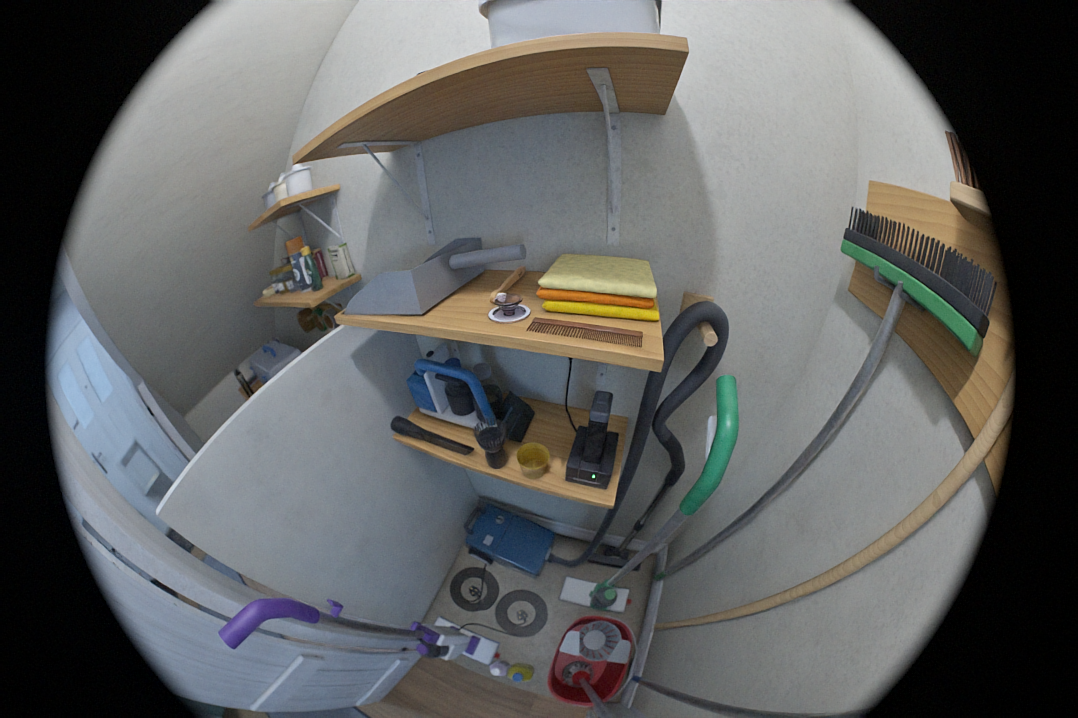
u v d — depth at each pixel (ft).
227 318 2.451
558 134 1.174
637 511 3.061
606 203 1.339
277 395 1.254
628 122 1.014
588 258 1.407
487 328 1.146
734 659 0.801
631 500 2.943
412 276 1.163
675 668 1.363
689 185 1.106
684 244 1.309
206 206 1.087
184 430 1.857
